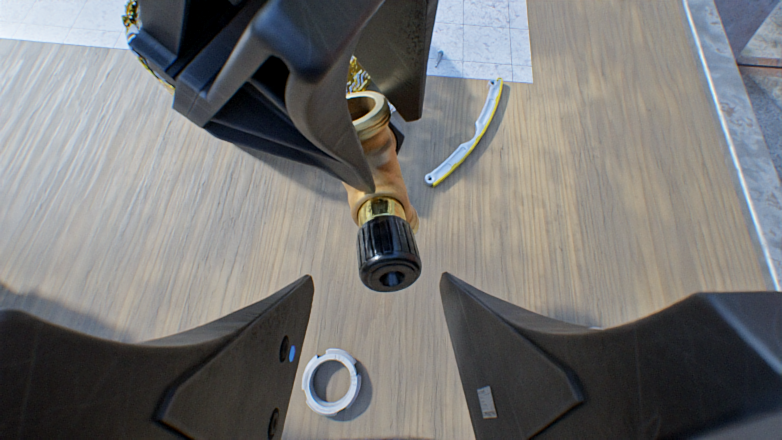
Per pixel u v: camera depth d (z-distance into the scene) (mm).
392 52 136
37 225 365
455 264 362
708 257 373
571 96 447
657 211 391
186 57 100
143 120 416
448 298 129
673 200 396
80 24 468
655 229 383
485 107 427
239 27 79
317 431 304
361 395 315
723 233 383
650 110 442
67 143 402
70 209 373
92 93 428
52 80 434
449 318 129
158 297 342
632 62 471
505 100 442
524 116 434
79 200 377
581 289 356
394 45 132
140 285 346
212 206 378
